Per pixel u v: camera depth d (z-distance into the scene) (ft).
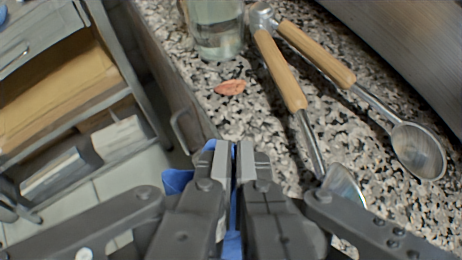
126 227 0.259
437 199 0.718
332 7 1.017
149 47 2.175
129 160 4.401
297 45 0.895
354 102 0.897
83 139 4.071
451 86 0.698
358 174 0.783
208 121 0.969
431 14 0.645
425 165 0.728
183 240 0.210
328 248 0.295
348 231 0.248
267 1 1.170
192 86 0.981
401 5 0.728
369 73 0.948
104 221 0.250
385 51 0.891
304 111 0.774
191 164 4.286
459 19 0.563
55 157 3.965
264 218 0.237
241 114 0.910
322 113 0.887
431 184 0.742
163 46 1.095
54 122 2.955
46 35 2.163
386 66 0.959
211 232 0.228
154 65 2.571
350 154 0.814
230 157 0.385
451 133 0.811
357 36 1.037
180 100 1.962
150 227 0.285
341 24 1.074
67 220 0.245
